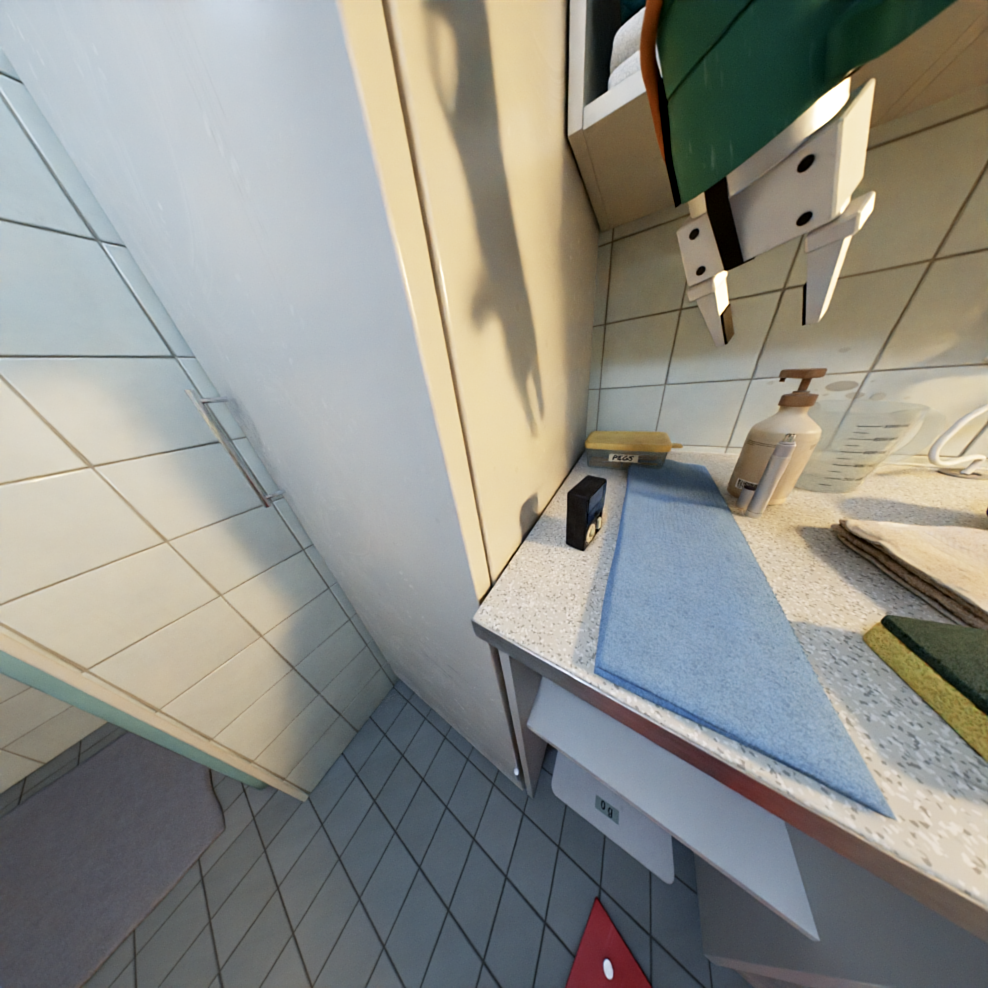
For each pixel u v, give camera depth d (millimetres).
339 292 162
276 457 423
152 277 339
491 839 599
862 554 256
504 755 547
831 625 200
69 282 315
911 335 366
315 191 136
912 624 168
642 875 537
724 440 538
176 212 225
